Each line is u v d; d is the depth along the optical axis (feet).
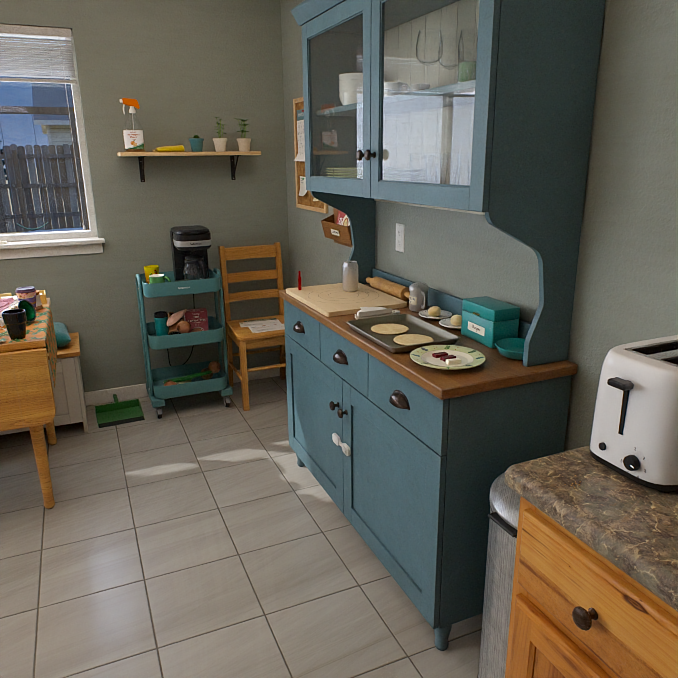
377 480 6.463
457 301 6.988
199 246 10.602
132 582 6.829
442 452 5.122
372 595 6.584
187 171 11.386
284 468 9.295
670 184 4.415
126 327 11.686
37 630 6.151
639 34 4.494
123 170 10.938
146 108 10.824
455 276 7.106
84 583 6.819
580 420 5.540
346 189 7.040
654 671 2.501
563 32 4.618
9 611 6.406
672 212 4.428
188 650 5.873
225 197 11.797
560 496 2.952
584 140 4.970
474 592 5.734
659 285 4.604
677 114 4.296
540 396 5.407
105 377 11.774
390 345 6.013
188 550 7.373
